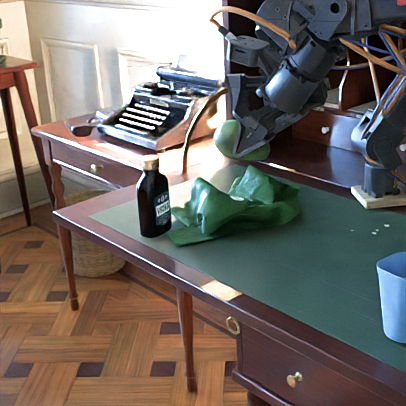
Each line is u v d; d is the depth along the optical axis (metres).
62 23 2.969
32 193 3.427
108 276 2.709
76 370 2.139
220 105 2.010
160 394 2.005
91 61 2.877
